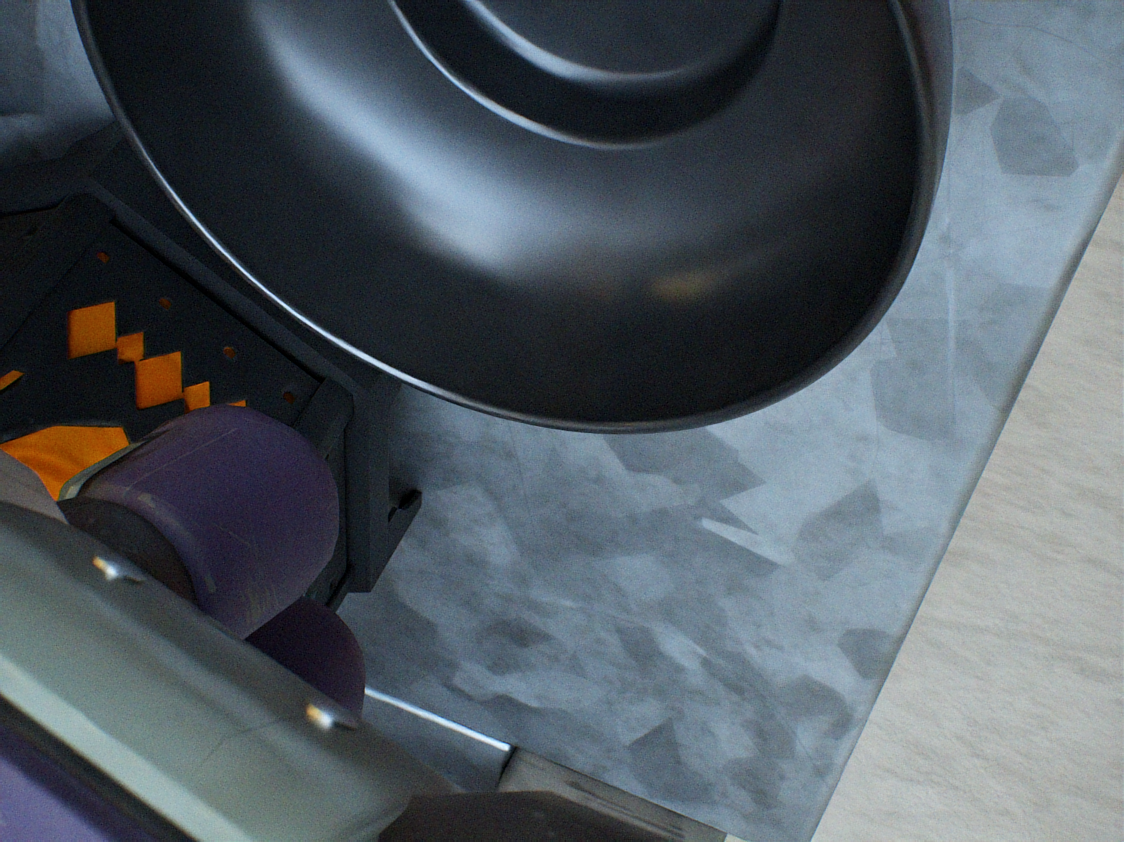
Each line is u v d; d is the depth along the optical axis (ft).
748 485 1.252
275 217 1.023
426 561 1.455
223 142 1.007
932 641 2.078
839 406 1.168
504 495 1.359
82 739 0.198
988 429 1.137
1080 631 2.112
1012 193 1.006
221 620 0.373
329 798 0.195
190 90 0.989
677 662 1.426
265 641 0.434
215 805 0.193
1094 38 0.923
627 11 0.993
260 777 0.195
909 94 0.878
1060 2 0.916
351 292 1.032
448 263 1.054
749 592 1.333
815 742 1.433
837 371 1.148
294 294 1.014
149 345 1.131
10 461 0.263
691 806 1.564
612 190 1.022
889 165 0.905
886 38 0.877
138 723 0.198
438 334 1.034
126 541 0.356
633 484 1.296
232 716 0.203
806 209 0.962
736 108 0.957
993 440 1.147
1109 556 2.188
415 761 0.221
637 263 1.031
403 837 0.193
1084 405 2.340
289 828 0.191
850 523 1.241
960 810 1.943
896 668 2.049
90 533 0.354
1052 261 1.028
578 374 1.015
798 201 0.964
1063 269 1.031
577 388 1.008
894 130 0.897
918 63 0.754
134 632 0.211
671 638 1.407
